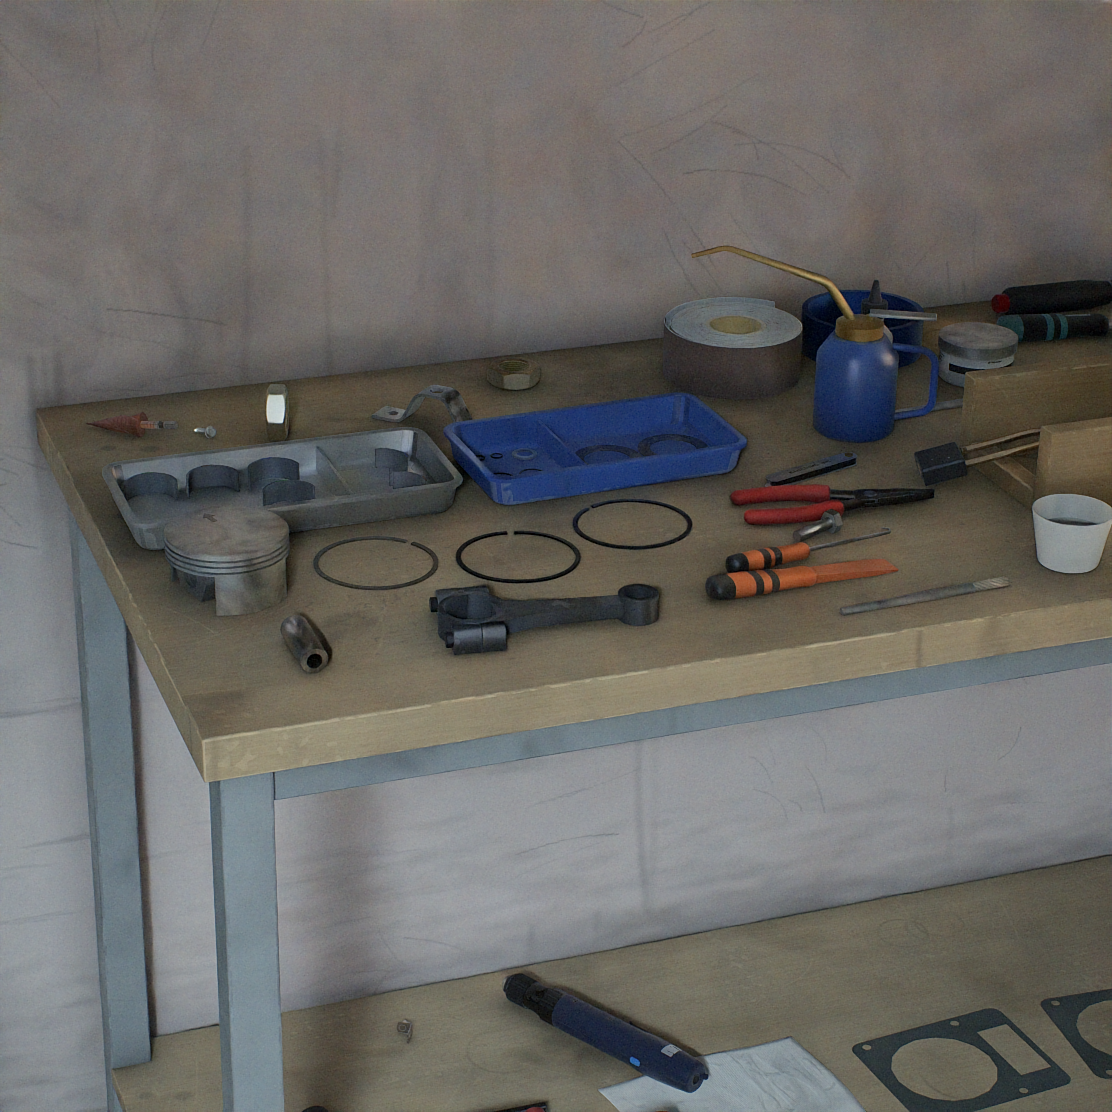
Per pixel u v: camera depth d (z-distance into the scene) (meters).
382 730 1.898
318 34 2.353
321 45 2.358
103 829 2.533
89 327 2.389
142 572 2.094
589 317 2.558
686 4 2.462
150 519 2.179
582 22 2.434
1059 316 2.598
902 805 2.934
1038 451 2.200
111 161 2.335
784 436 2.369
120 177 2.344
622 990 2.782
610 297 2.557
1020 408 2.314
